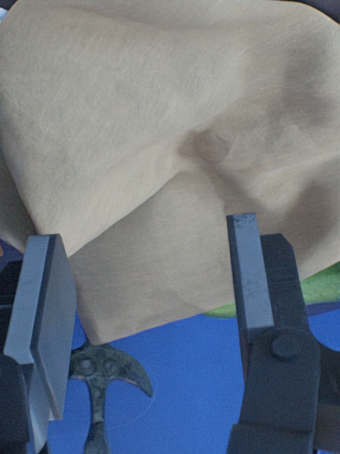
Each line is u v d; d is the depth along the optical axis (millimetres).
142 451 762
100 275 449
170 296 442
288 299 149
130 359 586
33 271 159
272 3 264
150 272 438
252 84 324
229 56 301
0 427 127
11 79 293
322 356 137
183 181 421
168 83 302
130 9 249
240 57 305
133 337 795
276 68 312
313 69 303
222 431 828
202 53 297
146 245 432
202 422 816
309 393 124
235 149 362
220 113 351
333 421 131
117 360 581
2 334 151
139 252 434
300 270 411
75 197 325
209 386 835
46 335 149
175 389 807
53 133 304
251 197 401
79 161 311
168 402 797
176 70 300
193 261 431
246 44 297
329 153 353
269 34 291
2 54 286
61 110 300
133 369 585
